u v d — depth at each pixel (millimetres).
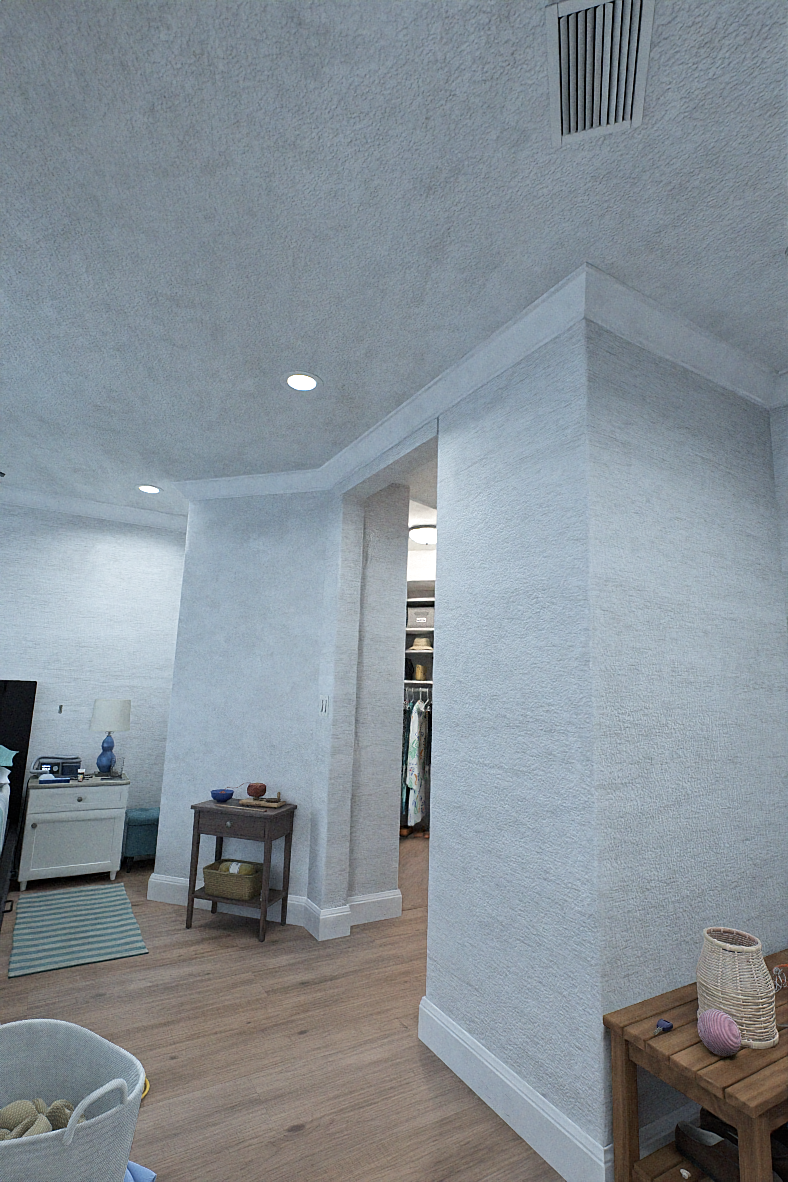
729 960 1434
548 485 1914
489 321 2058
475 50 1193
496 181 1495
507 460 2110
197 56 1223
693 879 1783
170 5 1132
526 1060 1719
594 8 1112
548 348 1989
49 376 2536
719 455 2166
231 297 1978
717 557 2073
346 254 1764
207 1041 2086
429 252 1745
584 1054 1551
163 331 2183
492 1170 1564
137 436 3124
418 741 5233
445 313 2023
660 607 1871
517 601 1979
